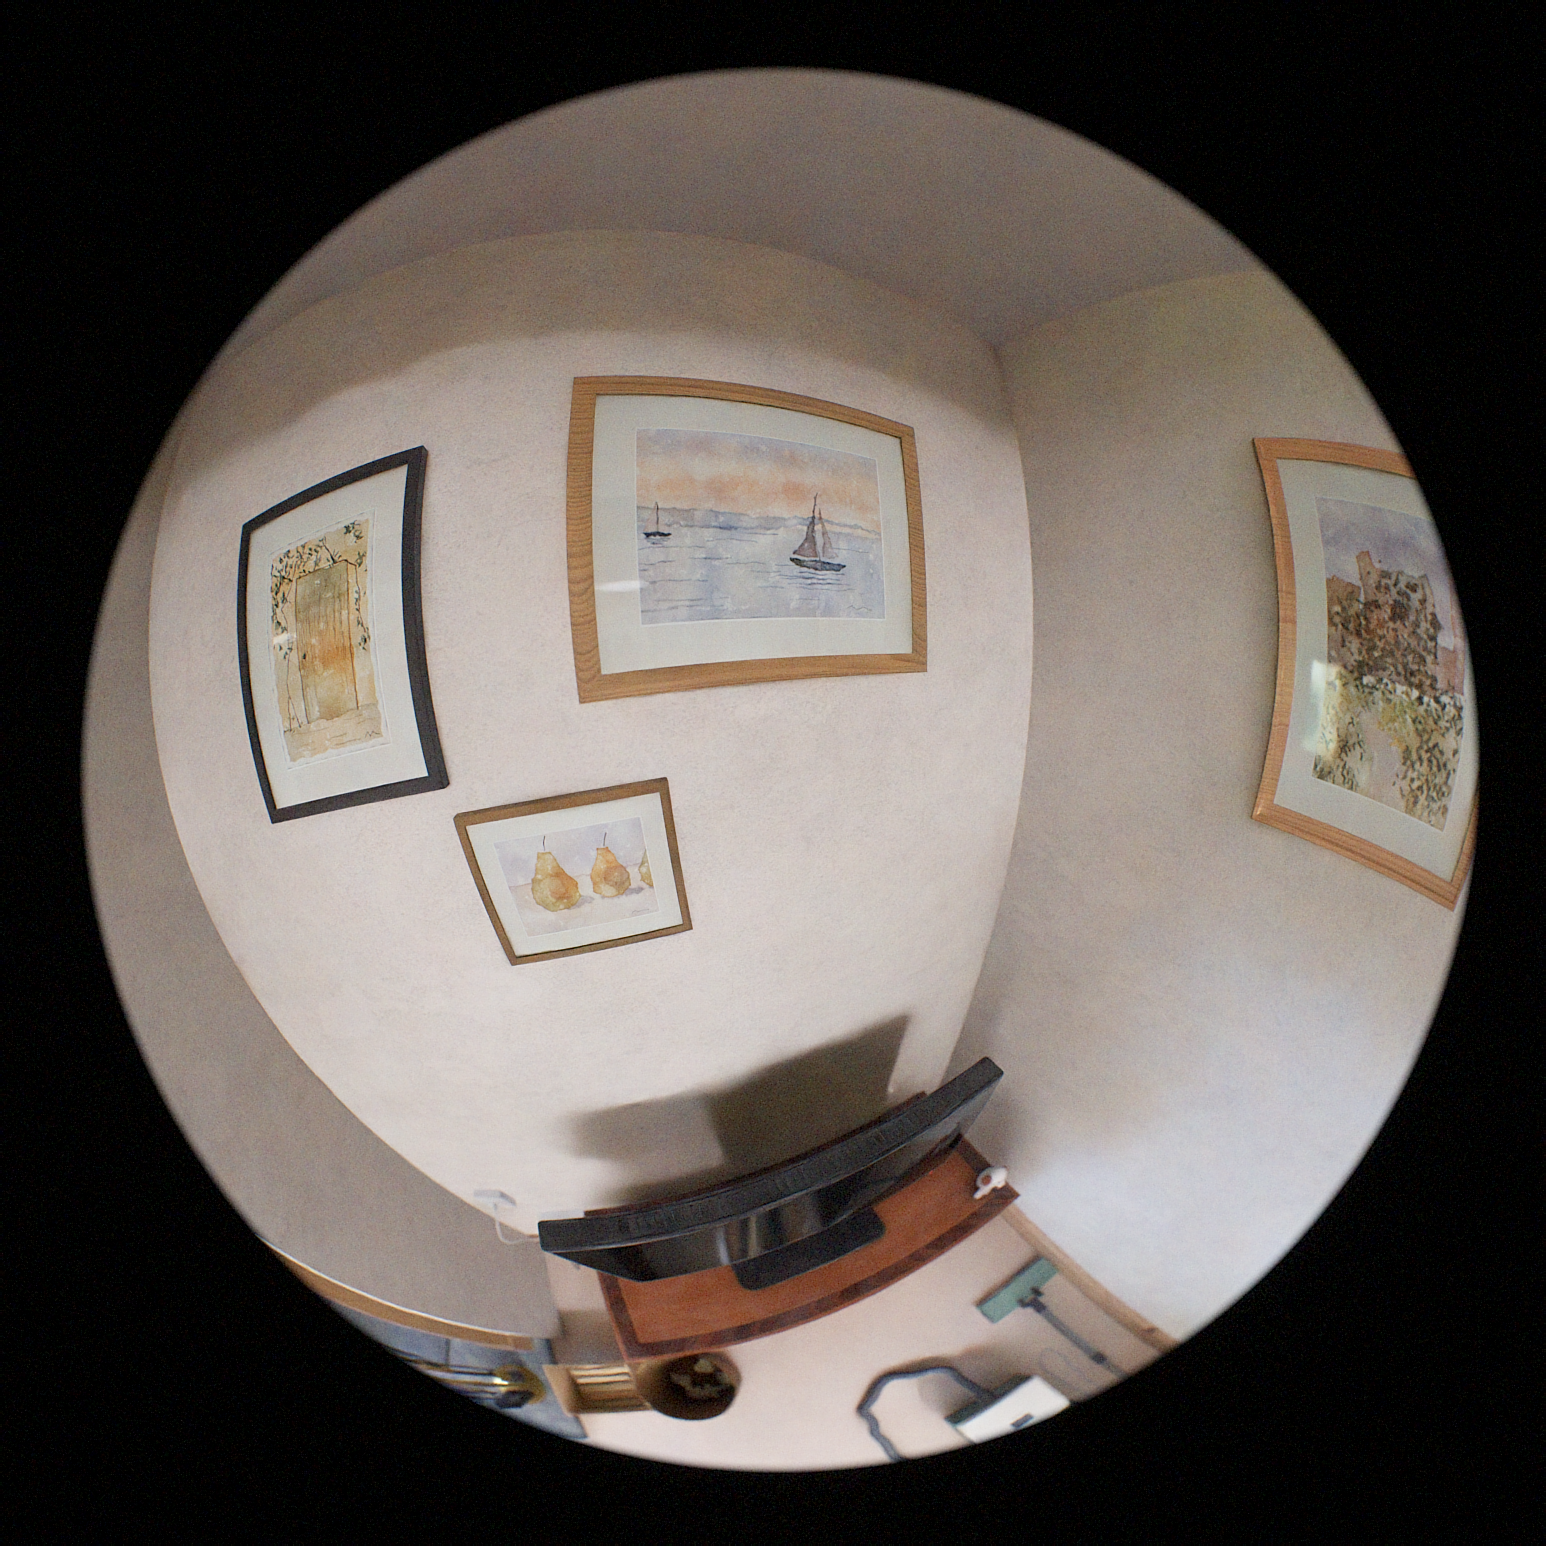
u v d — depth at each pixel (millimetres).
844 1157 384
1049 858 668
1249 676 288
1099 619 500
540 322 218
